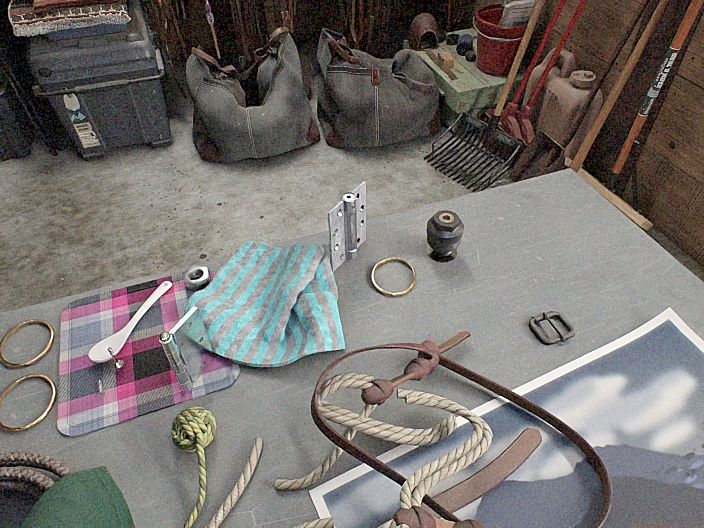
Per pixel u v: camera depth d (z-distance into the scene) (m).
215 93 2.308
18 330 0.644
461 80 2.554
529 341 0.620
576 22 2.290
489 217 0.778
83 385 0.585
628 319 0.641
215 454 0.530
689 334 0.610
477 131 2.707
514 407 0.560
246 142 2.386
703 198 1.932
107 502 0.490
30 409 0.569
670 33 1.878
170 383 0.585
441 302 0.664
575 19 2.108
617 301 0.661
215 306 0.641
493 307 0.657
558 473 0.511
